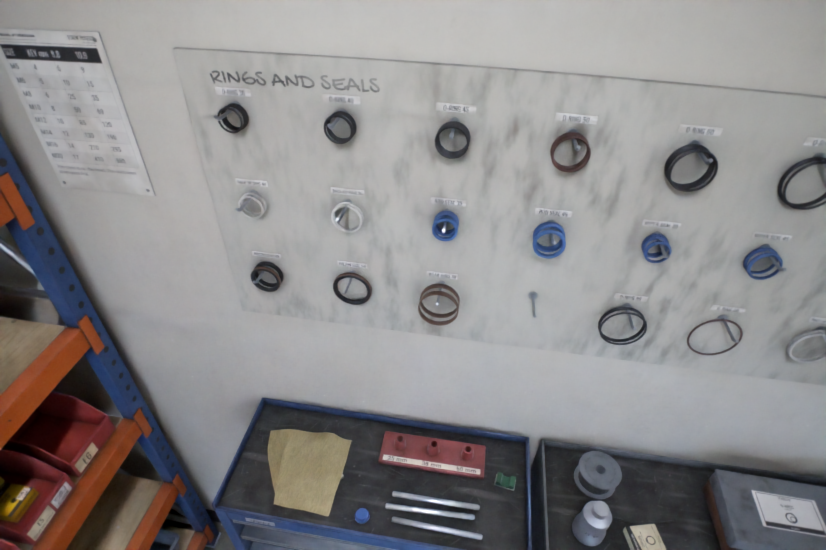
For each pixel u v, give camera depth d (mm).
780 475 1177
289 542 1187
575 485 1164
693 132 701
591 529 1020
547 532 1060
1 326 1098
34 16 753
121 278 1122
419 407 1259
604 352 1015
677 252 835
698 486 1165
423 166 808
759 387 1024
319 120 784
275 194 891
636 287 896
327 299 1044
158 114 833
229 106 773
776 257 779
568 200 805
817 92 649
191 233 998
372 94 743
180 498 1649
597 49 662
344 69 725
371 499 1128
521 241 872
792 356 921
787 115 665
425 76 713
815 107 652
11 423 943
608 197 790
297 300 1061
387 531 1073
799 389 1009
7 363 1015
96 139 880
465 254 910
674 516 1108
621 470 1196
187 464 1699
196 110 806
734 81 658
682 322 931
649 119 700
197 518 1754
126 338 1272
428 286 966
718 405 1079
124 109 832
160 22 730
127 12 728
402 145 790
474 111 735
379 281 988
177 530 1826
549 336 1011
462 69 698
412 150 793
